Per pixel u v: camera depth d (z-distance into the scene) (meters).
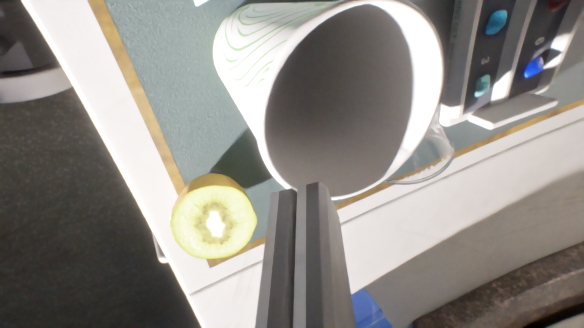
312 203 0.112
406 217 0.366
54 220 1.137
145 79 0.215
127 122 0.222
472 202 0.395
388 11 0.141
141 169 0.239
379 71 0.179
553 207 0.455
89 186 1.127
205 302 0.316
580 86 0.364
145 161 0.238
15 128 0.987
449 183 0.366
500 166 0.383
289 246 0.103
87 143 1.067
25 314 1.251
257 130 0.132
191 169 0.252
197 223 0.233
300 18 0.135
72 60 0.198
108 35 0.198
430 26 0.138
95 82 0.206
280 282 0.094
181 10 0.205
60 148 1.047
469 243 0.430
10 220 1.092
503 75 0.305
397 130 0.172
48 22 0.187
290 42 0.121
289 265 0.098
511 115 0.303
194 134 0.241
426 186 0.357
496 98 0.316
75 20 0.191
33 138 1.012
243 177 0.272
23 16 0.734
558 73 0.346
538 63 0.308
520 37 0.289
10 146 1.002
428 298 0.454
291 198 0.118
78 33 0.193
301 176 0.166
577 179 0.442
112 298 1.351
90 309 1.337
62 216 1.140
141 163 0.237
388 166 0.168
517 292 0.471
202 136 0.244
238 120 0.249
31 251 1.157
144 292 1.393
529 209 0.440
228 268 0.308
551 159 0.407
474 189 0.385
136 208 1.219
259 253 0.314
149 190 0.248
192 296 0.308
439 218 0.387
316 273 0.093
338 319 0.088
